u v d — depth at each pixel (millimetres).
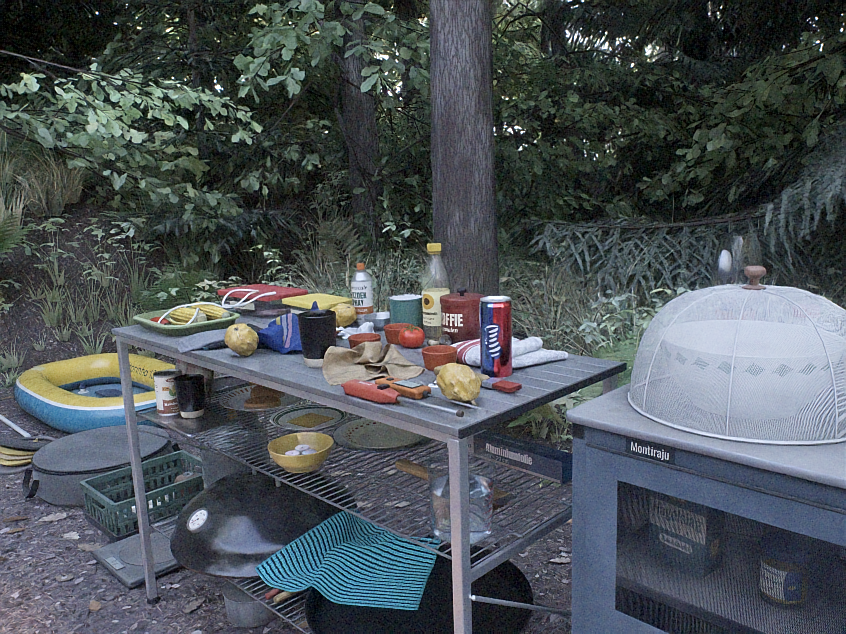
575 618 1083
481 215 3758
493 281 3892
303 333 1385
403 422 1124
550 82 7203
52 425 3470
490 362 1256
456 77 3614
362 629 1485
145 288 5639
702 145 5816
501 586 1624
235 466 2347
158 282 5566
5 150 5676
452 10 3561
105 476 2607
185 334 1757
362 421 1733
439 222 3818
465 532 1078
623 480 978
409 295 1701
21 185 5691
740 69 7278
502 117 7522
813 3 5489
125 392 1904
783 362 898
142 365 4120
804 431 916
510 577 1638
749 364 910
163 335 1779
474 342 1424
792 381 913
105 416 3329
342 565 1670
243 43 6536
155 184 5304
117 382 4317
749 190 5499
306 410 1875
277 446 1543
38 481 2685
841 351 882
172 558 2210
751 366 909
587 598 1055
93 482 2578
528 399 1156
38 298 5221
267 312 1965
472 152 3685
